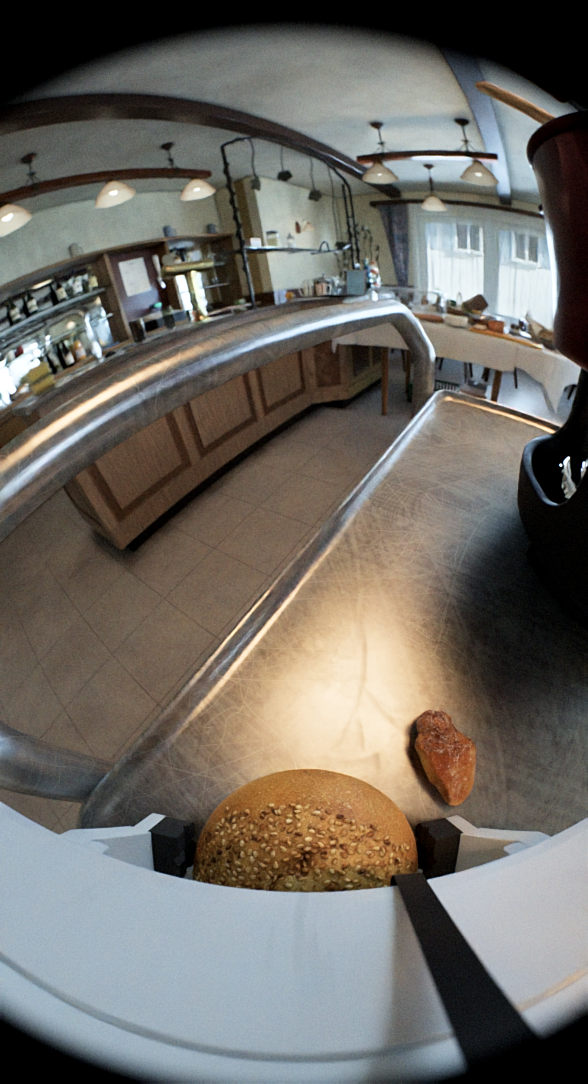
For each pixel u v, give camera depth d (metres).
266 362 0.137
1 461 0.063
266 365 1.634
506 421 0.254
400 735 0.103
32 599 1.379
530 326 1.257
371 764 0.097
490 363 1.271
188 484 1.558
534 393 2.445
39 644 1.172
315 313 0.146
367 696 0.115
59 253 1.296
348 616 0.141
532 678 0.104
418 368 0.270
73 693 0.997
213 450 1.607
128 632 1.169
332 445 1.892
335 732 0.108
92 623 1.221
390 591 0.146
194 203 1.846
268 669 0.129
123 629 1.181
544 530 0.114
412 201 1.991
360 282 1.680
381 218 2.450
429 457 0.218
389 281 3.375
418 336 0.244
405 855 0.057
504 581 0.138
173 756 0.107
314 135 0.818
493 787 0.080
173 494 1.502
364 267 1.693
